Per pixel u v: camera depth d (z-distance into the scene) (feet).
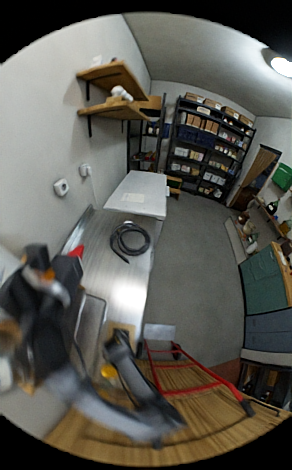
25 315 0.189
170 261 5.065
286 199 2.435
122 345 0.770
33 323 0.193
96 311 1.361
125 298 1.554
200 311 3.722
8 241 0.631
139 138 5.168
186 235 6.085
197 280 4.569
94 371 0.741
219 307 3.777
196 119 3.944
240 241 5.169
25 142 0.434
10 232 0.653
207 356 2.436
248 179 5.521
